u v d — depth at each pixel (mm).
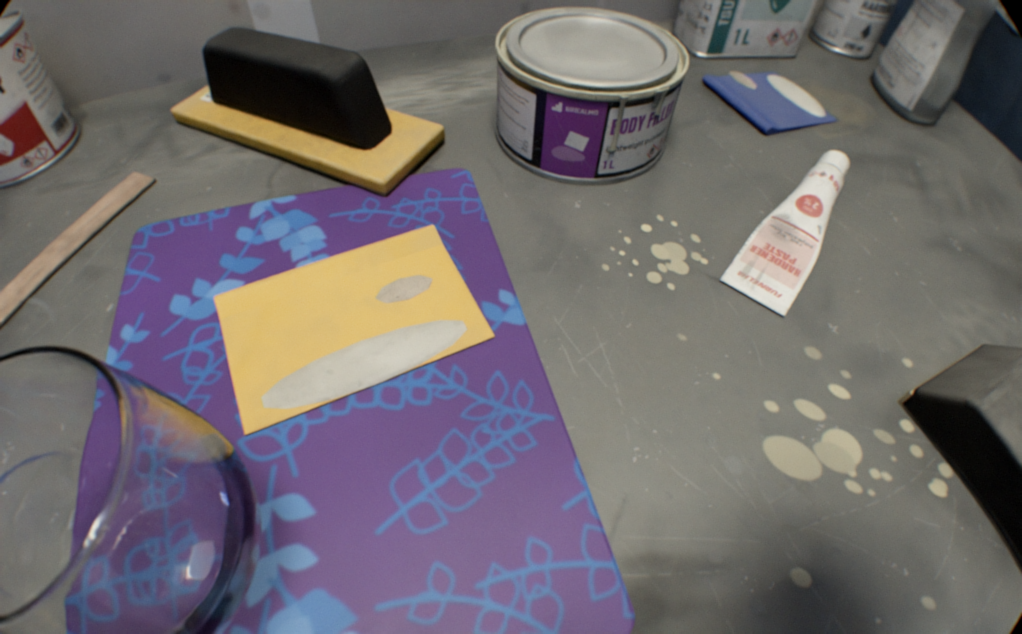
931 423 214
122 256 276
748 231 297
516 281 269
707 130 359
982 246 298
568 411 225
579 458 212
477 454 210
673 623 175
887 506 200
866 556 188
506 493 201
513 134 316
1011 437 180
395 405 222
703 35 410
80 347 239
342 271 261
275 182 315
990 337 254
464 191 308
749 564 187
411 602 176
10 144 296
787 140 356
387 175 297
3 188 315
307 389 221
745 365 241
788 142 354
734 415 225
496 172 323
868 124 377
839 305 265
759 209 309
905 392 233
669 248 285
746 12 395
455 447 212
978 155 364
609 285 269
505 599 178
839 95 402
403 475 204
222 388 225
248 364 229
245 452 208
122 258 275
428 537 190
